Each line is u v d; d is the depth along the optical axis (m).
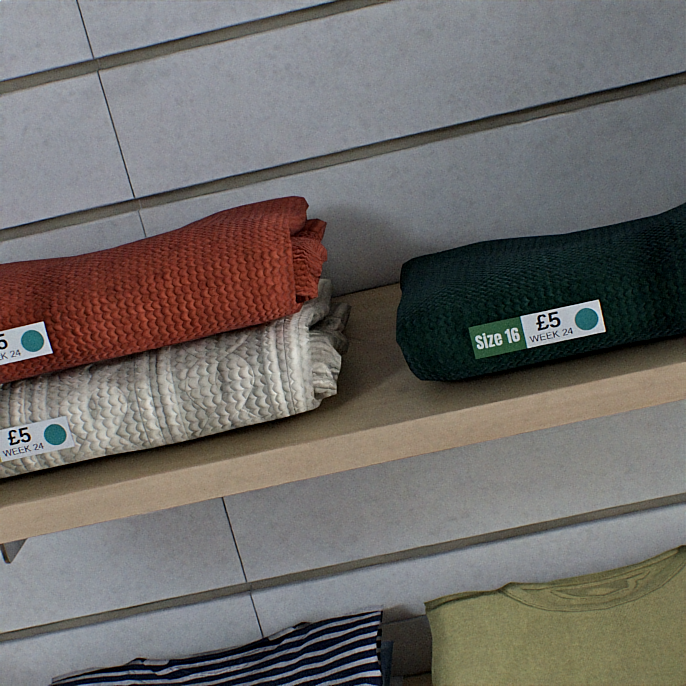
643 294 1.100
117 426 1.138
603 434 1.399
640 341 1.139
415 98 1.326
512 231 1.353
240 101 1.332
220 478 1.124
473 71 1.318
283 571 1.445
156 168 1.349
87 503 1.132
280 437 1.135
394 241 1.359
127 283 1.119
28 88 1.336
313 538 1.435
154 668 1.433
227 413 1.131
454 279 1.148
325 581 1.446
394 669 1.467
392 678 1.433
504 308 1.111
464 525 1.427
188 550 1.443
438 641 1.335
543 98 1.322
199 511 1.432
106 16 1.316
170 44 1.333
